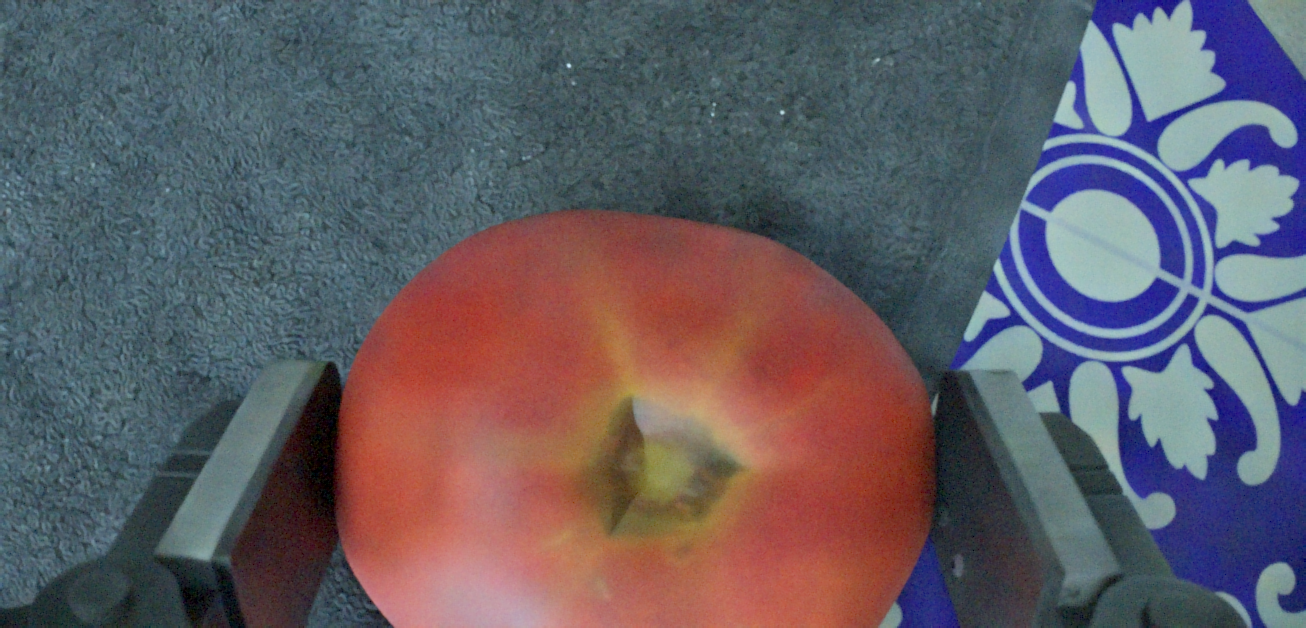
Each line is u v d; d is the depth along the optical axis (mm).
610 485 100
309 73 166
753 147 168
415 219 161
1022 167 171
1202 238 175
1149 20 186
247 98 164
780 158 168
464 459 98
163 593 82
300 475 108
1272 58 186
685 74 171
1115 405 166
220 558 88
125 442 149
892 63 174
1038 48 177
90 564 85
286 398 111
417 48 168
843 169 168
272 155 162
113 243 156
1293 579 160
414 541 99
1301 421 168
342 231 160
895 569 104
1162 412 166
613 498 100
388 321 110
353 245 159
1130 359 168
